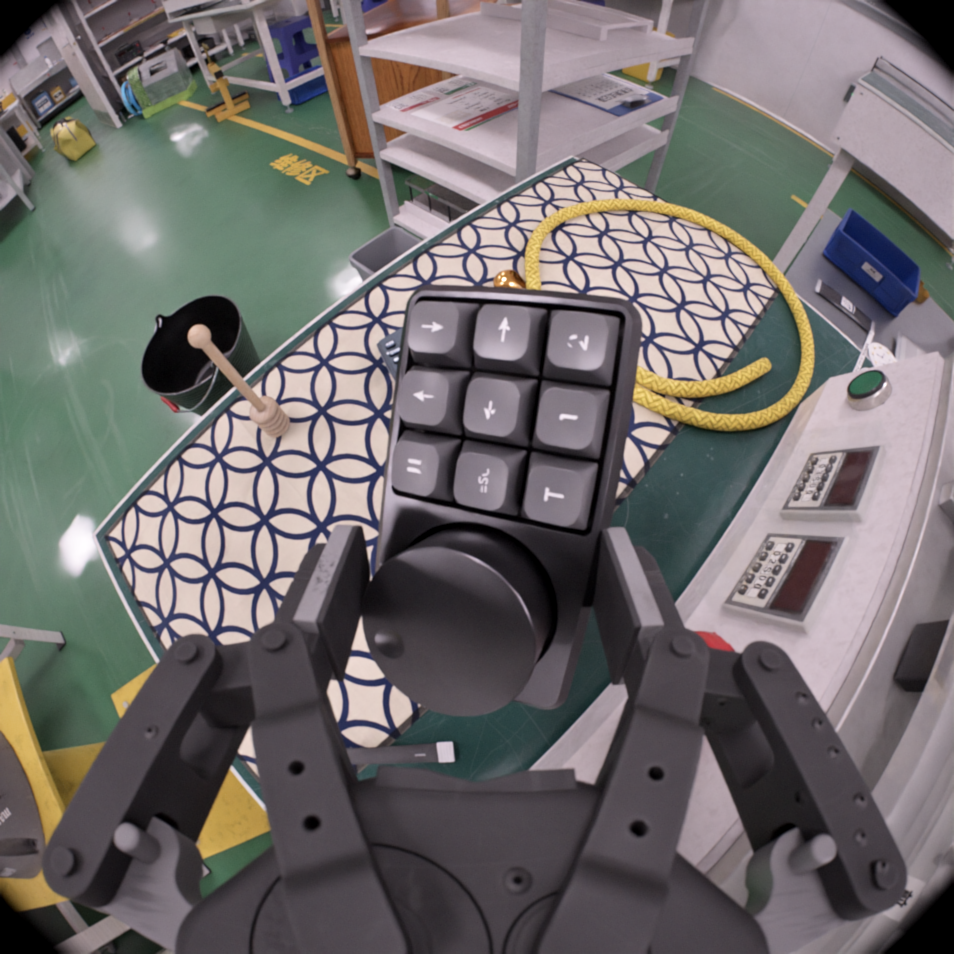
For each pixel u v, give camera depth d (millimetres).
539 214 362
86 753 464
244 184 1610
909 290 884
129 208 1678
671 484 270
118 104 2513
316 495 275
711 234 354
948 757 83
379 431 289
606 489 109
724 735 75
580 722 209
